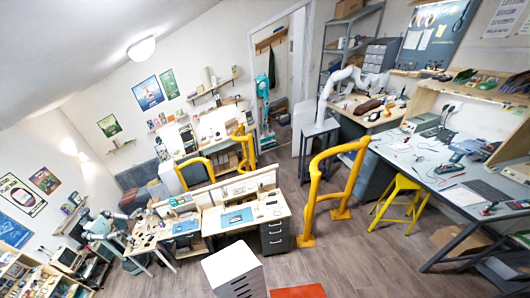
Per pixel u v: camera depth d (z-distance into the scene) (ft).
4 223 8.471
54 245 10.425
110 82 11.489
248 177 7.192
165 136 13.884
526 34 4.267
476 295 5.134
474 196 4.392
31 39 2.809
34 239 9.522
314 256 7.629
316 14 9.233
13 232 8.727
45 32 2.841
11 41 2.574
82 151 13.726
